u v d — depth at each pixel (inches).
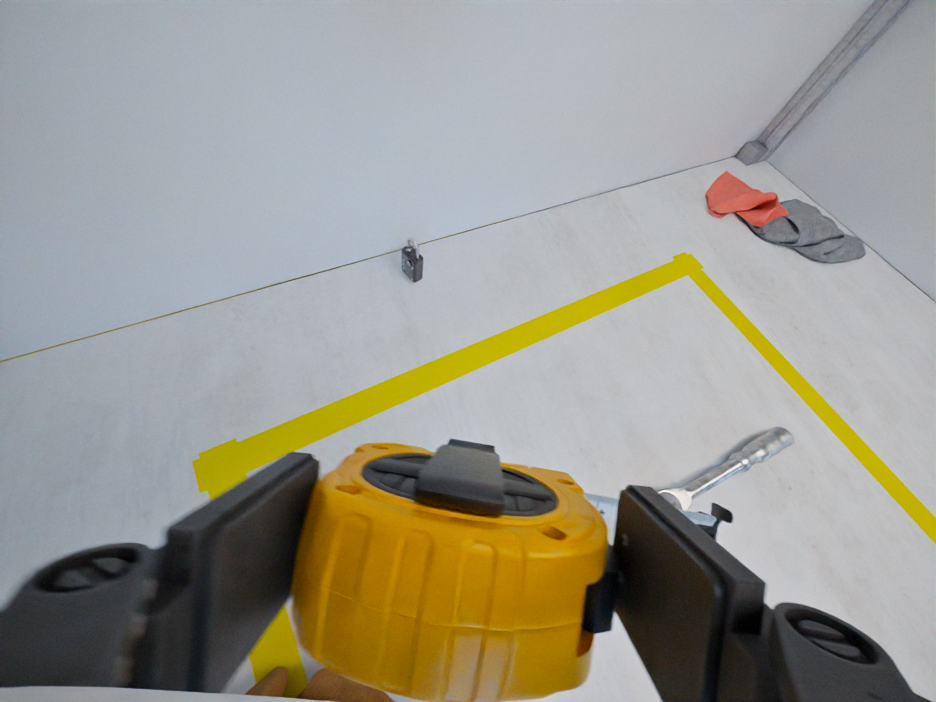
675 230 27.20
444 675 2.49
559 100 18.58
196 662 2.18
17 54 9.10
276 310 18.66
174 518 13.87
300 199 16.06
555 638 2.67
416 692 2.49
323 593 2.67
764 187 32.15
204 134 12.38
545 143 20.59
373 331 19.03
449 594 2.51
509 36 14.70
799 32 23.59
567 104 19.05
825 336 24.55
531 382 19.17
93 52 9.68
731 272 26.02
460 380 18.55
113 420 15.08
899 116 26.62
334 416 16.65
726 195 29.84
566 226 25.38
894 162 27.63
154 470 14.50
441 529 2.64
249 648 2.66
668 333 22.35
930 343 26.02
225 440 15.43
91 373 15.79
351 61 12.73
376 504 2.84
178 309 17.65
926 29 24.30
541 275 22.84
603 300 22.72
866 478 19.85
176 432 15.26
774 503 18.26
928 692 15.41
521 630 2.58
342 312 19.25
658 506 3.16
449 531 2.63
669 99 22.72
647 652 2.89
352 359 18.10
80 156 11.28
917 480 20.34
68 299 14.68
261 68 11.68
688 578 2.49
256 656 12.44
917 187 27.10
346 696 11.46
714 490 18.05
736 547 16.92
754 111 28.99
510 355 19.73
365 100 14.01
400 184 18.02
